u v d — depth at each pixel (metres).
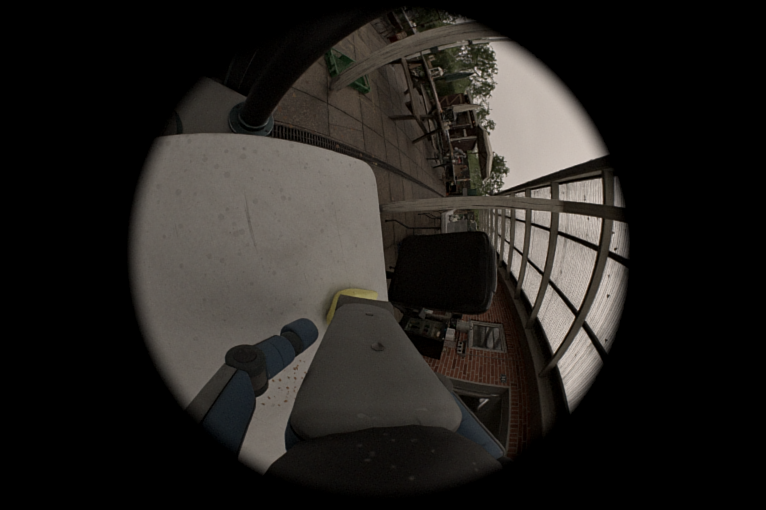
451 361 1.877
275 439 0.066
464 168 5.154
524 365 1.281
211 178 0.055
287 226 0.113
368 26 0.833
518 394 0.931
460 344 2.112
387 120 1.671
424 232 3.533
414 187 2.727
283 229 0.110
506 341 1.881
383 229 1.740
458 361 1.839
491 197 0.853
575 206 0.439
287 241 0.115
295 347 0.075
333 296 0.165
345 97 0.960
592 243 0.508
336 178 0.156
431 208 1.128
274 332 0.102
